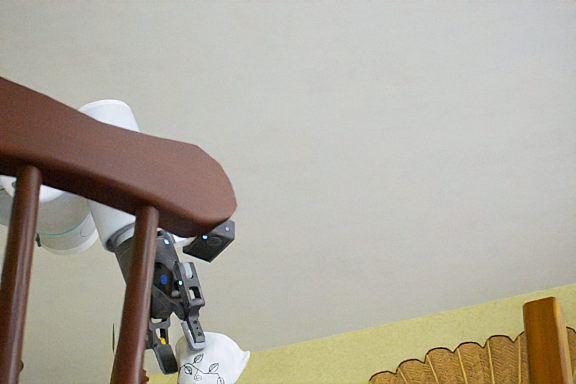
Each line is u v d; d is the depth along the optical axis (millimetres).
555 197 3041
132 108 2792
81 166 510
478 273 3310
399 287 3368
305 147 2896
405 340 3446
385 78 2705
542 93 2739
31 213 495
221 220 552
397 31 2590
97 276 3339
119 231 1300
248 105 2780
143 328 500
